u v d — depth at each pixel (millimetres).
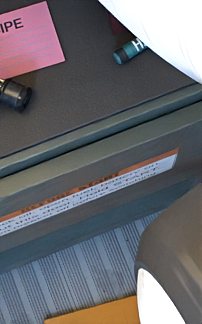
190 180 1306
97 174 990
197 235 268
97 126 893
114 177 1048
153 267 278
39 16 913
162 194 1333
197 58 299
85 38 909
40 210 1067
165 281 269
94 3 918
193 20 288
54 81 898
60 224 1238
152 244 283
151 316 281
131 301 1601
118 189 1142
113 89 894
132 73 898
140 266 294
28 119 889
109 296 1620
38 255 1471
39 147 889
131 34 909
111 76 898
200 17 284
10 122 888
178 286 264
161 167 1109
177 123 929
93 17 914
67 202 1087
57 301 1619
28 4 919
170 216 286
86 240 1645
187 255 265
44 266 1634
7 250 1282
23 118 889
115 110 889
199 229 269
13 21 912
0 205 945
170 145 994
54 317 1597
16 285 1627
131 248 1641
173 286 266
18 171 926
